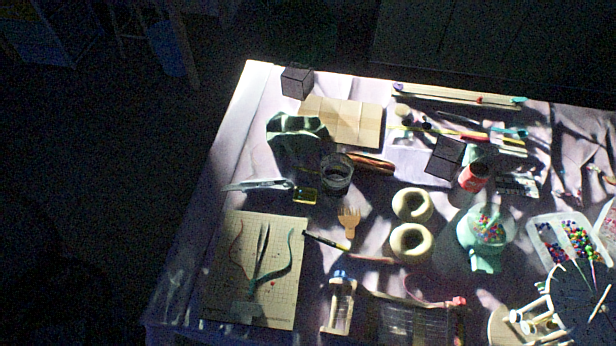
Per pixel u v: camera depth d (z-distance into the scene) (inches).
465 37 83.37
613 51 79.78
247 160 40.13
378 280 32.78
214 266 32.67
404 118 44.14
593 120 44.58
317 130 41.27
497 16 78.21
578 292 22.56
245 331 30.13
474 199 37.80
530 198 37.87
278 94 46.10
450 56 87.95
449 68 93.64
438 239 35.16
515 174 39.33
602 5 72.61
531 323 25.10
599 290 22.65
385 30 85.44
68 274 46.60
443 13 79.78
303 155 40.06
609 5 72.36
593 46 79.70
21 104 85.29
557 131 43.42
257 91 46.38
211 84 90.19
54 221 68.20
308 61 94.93
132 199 71.23
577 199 38.02
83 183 73.11
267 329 30.25
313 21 98.08
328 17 89.09
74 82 89.85
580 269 23.42
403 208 35.75
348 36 102.34
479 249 33.25
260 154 40.63
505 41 82.44
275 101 45.38
